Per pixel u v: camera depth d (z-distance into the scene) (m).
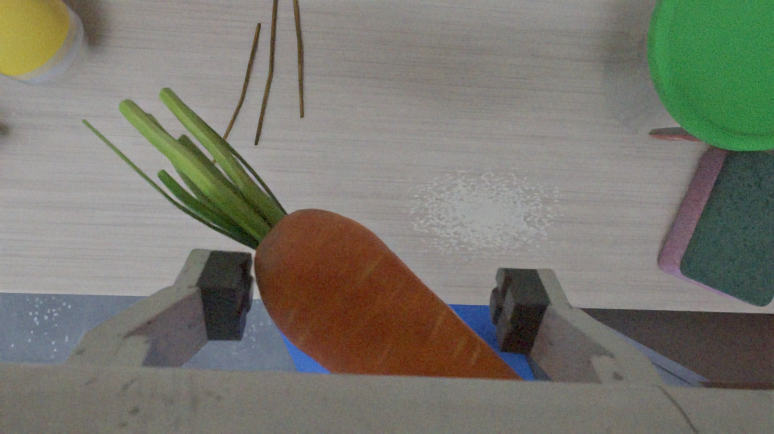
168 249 0.329
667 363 0.732
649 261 0.352
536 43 0.339
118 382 0.080
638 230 0.351
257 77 0.327
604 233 0.349
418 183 0.338
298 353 1.187
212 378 0.083
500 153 0.341
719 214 0.321
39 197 0.321
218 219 0.131
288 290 0.119
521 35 0.338
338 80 0.331
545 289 0.127
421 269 0.341
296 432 0.076
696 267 0.321
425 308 0.123
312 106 0.331
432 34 0.334
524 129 0.342
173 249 0.329
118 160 0.324
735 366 0.708
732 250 0.322
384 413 0.080
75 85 0.320
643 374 0.104
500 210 0.342
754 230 0.323
